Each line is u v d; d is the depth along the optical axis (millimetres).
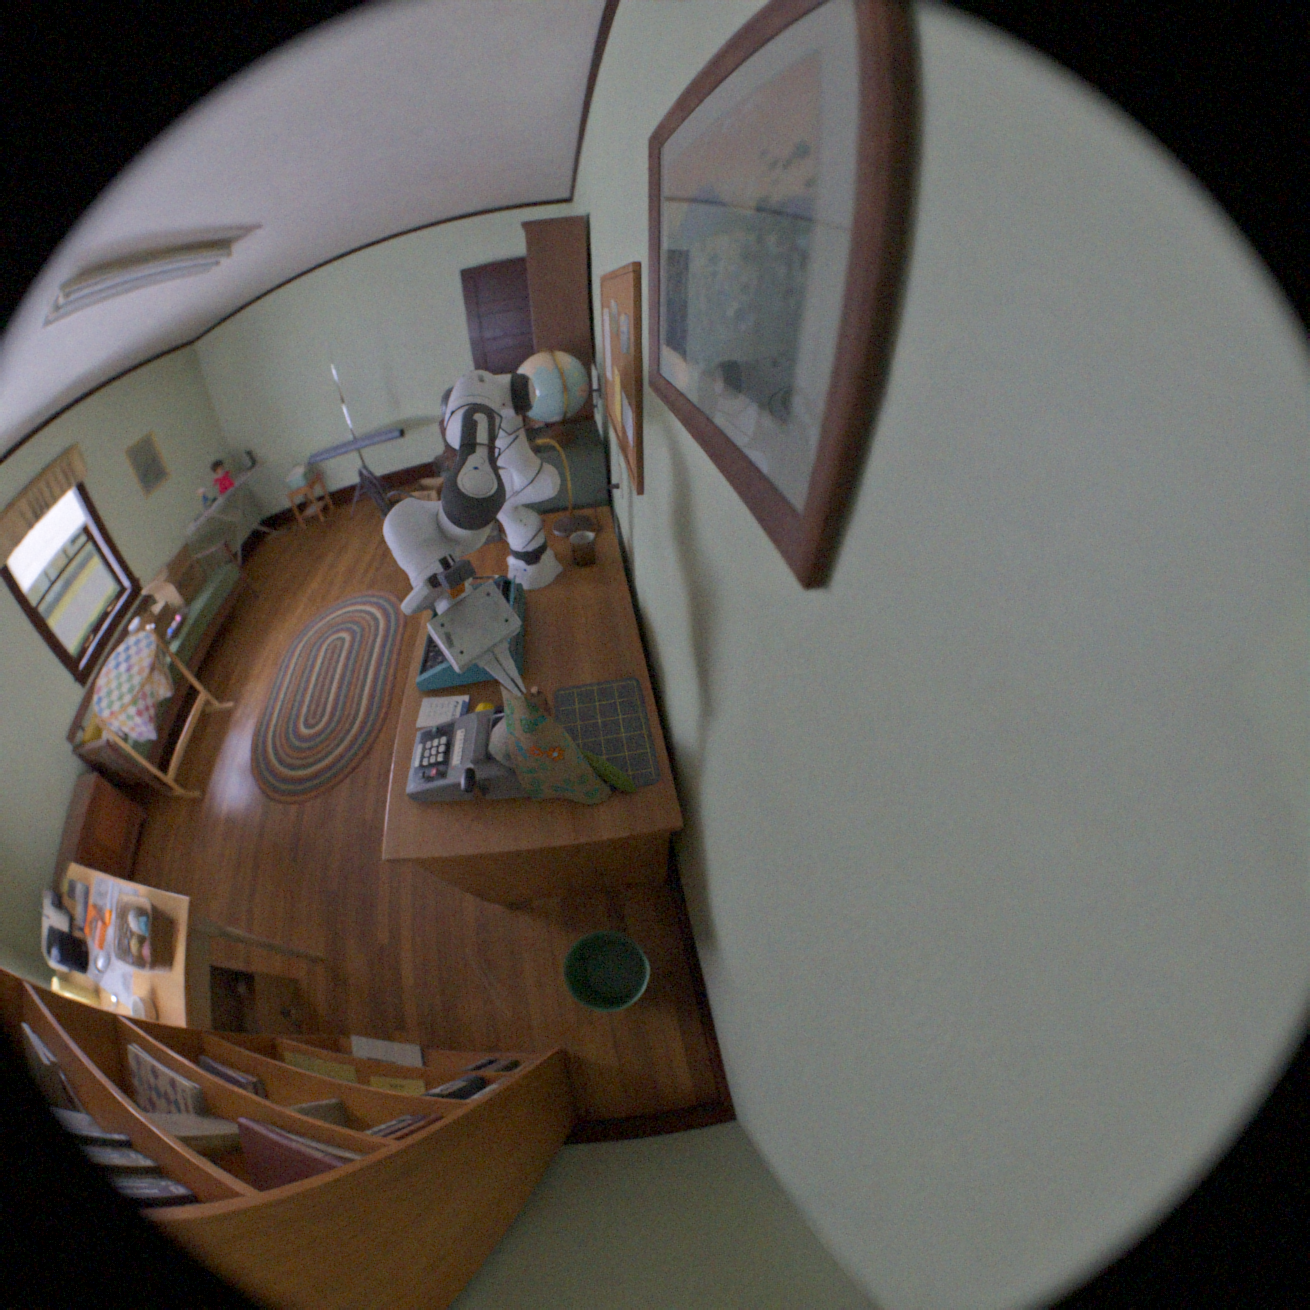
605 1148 702
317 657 2163
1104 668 78
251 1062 389
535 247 1087
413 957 1224
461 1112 413
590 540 1320
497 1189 341
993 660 126
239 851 1359
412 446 3383
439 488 3127
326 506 3513
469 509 544
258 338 1852
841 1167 210
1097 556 74
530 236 1040
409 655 2162
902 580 173
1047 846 101
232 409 2233
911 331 115
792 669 312
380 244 1722
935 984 155
